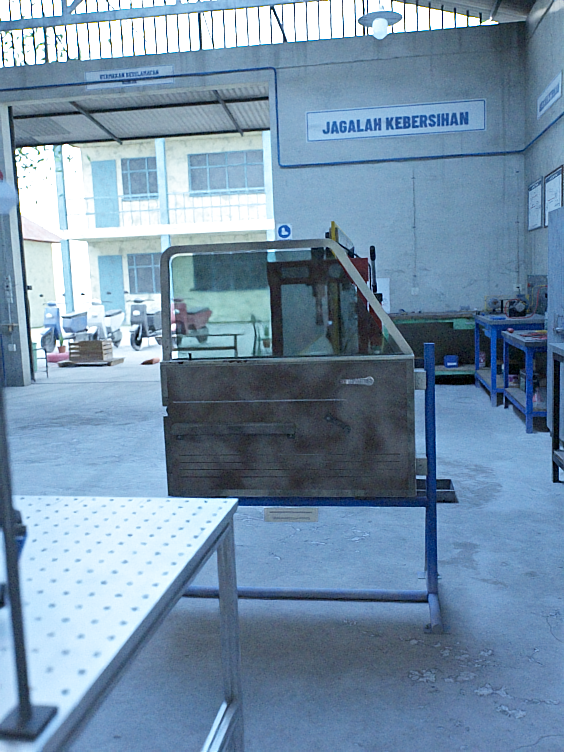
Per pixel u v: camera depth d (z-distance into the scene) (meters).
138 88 9.122
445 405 7.164
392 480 2.752
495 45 8.477
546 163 7.462
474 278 8.860
